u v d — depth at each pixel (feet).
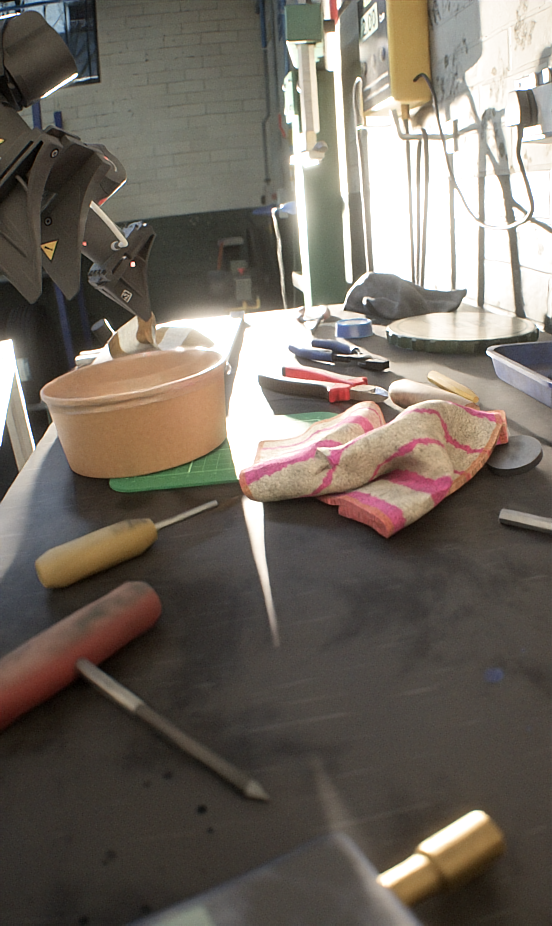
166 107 11.060
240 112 11.440
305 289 6.547
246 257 12.630
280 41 8.870
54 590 1.034
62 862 0.550
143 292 2.681
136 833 0.591
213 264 12.525
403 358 2.399
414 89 3.569
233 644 0.891
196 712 0.764
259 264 9.675
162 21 10.336
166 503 1.336
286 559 1.102
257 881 0.474
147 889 0.529
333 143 5.743
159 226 11.961
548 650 0.837
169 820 0.609
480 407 1.811
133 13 10.131
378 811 0.617
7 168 1.324
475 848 0.509
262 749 0.705
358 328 2.784
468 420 1.432
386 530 1.120
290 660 0.854
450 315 2.921
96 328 3.756
